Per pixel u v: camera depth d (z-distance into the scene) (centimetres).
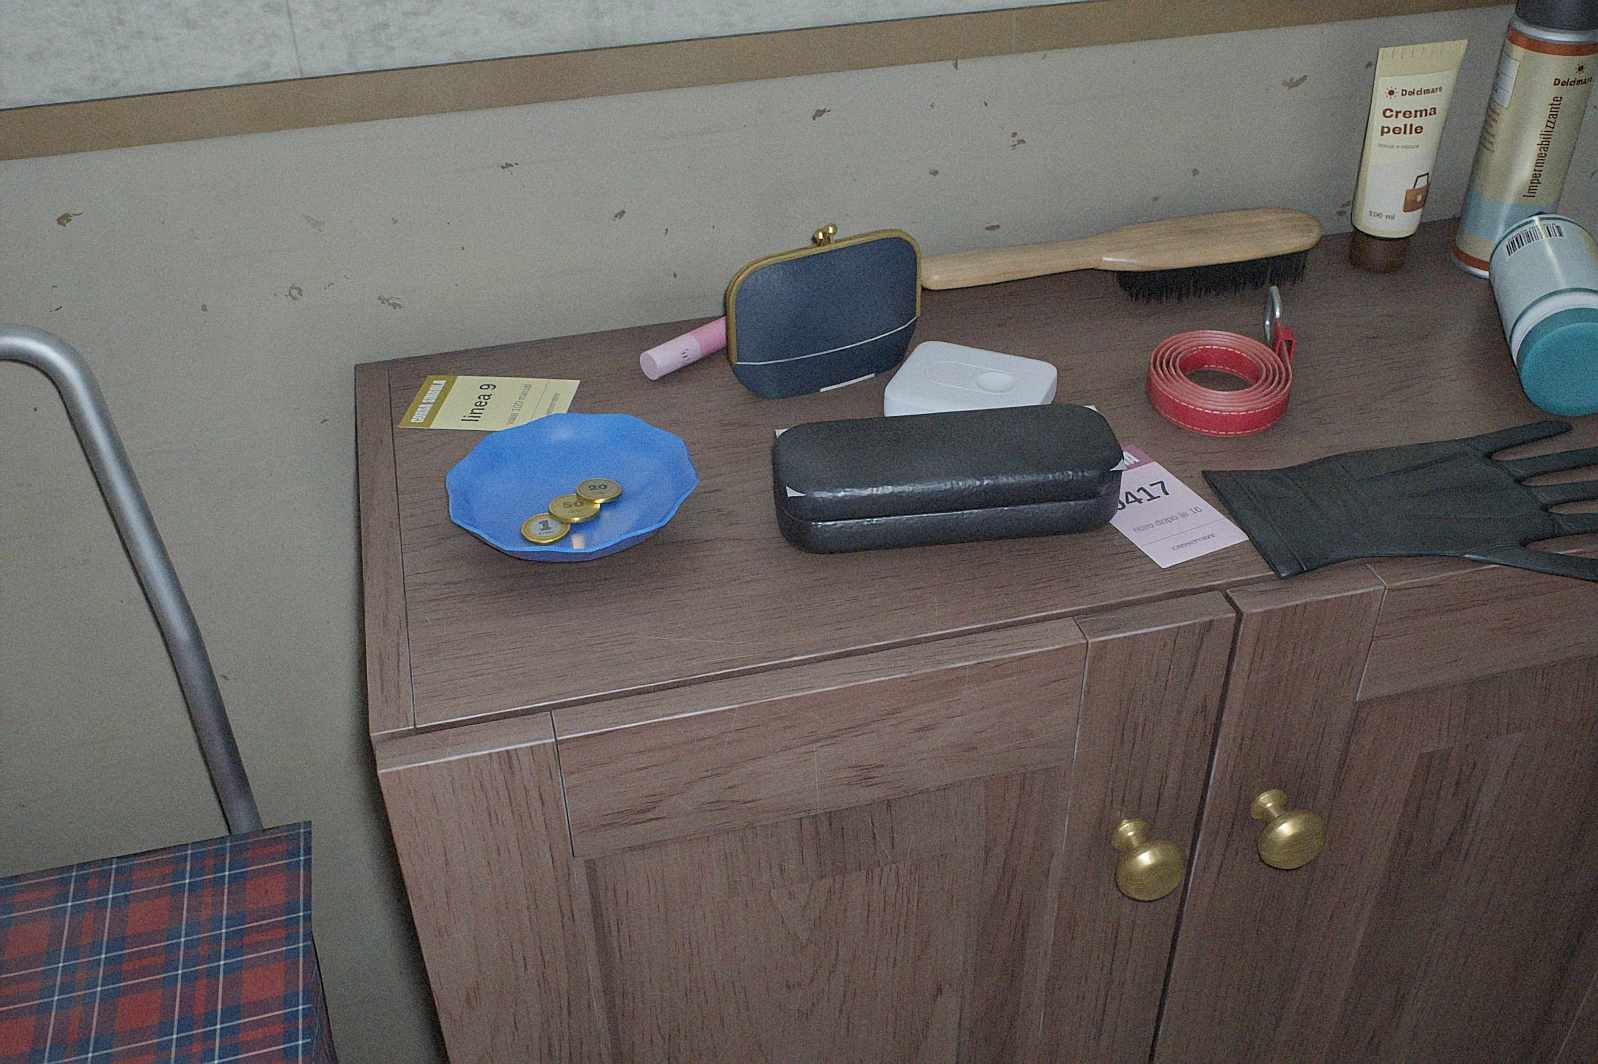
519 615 66.5
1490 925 86.3
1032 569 68.6
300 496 88.8
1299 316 87.7
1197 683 68.1
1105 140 88.8
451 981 67.0
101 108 73.5
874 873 70.1
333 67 75.6
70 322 79.6
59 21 71.3
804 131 83.8
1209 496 73.1
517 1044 70.6
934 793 69.1
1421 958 86.4
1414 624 69.6
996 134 86.8
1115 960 78.7
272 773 100.0
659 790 63.5
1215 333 81.7
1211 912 78.4
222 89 74.4
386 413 80.5
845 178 86.0
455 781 60.4
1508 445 75.7
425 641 65.2
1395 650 70.3
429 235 81.8
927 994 76.5
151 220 77.6
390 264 82.2
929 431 71.0
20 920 84.5
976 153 87.2
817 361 80.5
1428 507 71.3
